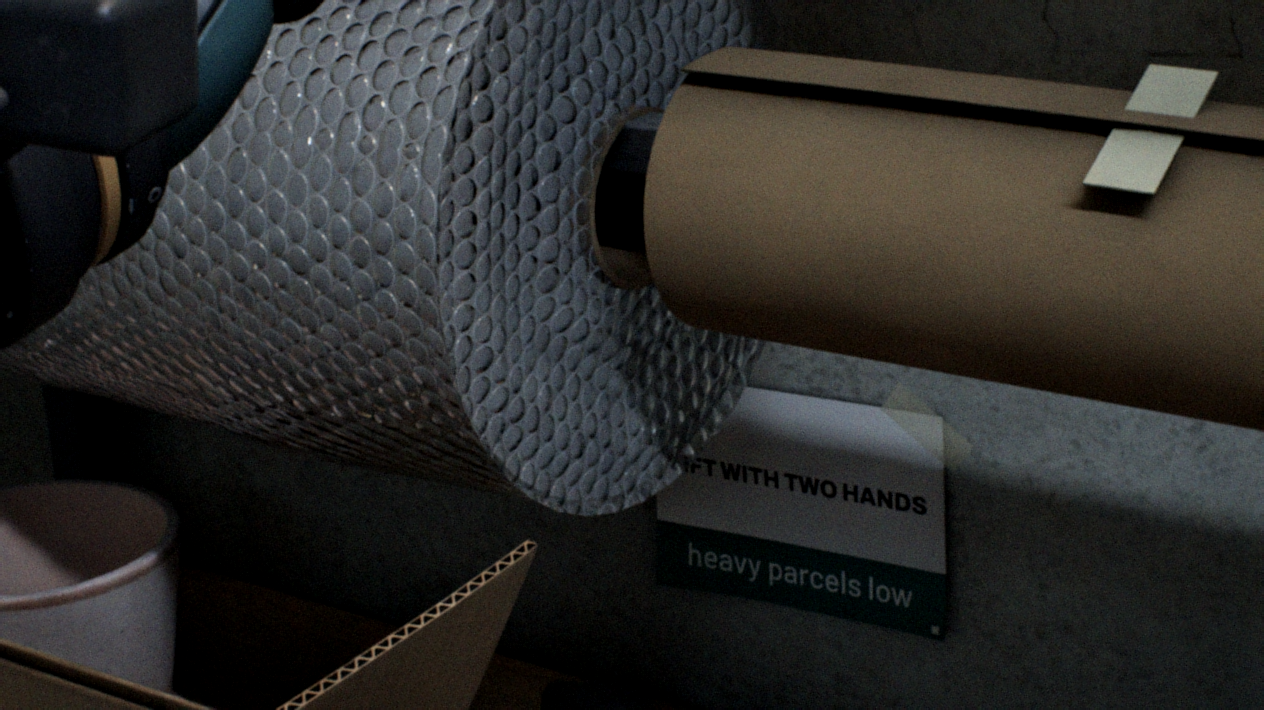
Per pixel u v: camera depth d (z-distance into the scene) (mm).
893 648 1136
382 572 1321
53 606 1054
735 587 1172
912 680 1136
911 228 783
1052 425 1045
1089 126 765
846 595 1136
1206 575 1025
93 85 304
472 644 744
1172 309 735
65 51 303
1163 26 952
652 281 919
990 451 1068
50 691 919
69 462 1373
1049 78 990
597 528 1218
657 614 1215
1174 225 733
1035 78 993
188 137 422
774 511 1146
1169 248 733
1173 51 953
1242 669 1029
